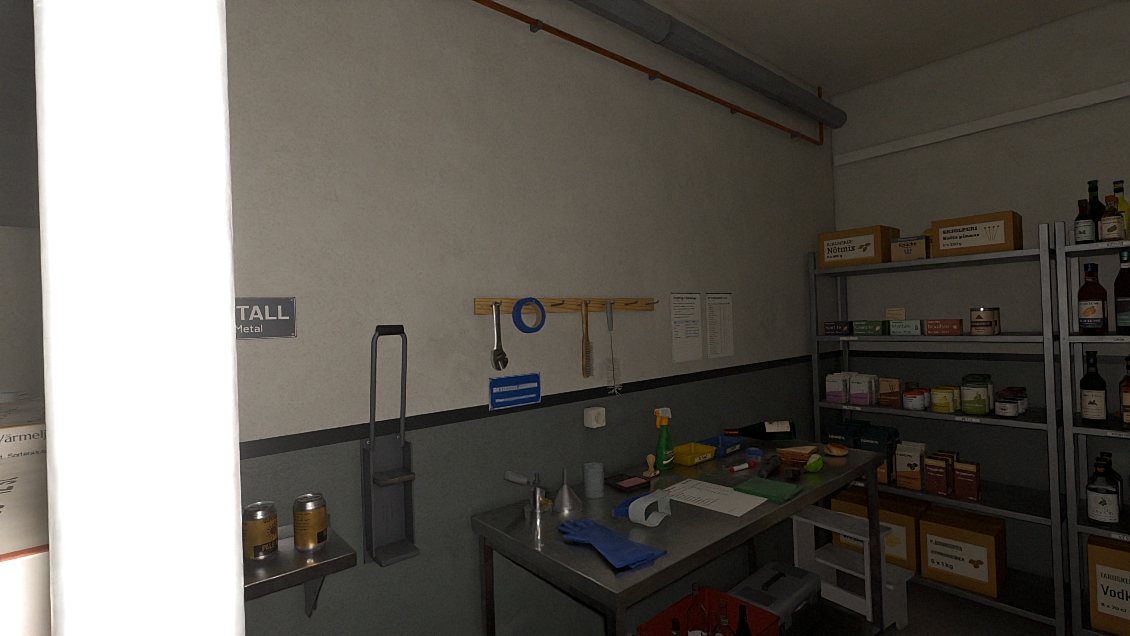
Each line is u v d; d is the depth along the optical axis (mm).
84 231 97
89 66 98
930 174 2860
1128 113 2294
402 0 1455
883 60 2796
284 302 1239
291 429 1243
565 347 1802
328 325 1304
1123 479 2331
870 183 3091
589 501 1625
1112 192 2337
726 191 2474
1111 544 2110
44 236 94
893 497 2884
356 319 1349
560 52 1826
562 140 1820
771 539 2646
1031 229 2548
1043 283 2182
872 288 3096
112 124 100
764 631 1715
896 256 2638
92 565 96
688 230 2273
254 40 1217
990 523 2494
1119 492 2218
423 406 1460
